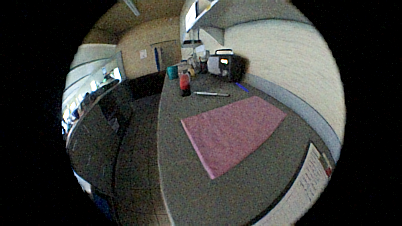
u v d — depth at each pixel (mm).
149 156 968
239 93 323
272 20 125
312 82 113
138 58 1830
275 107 232
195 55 1127
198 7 507
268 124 174
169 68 501
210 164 116
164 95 334
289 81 214
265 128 165
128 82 2062
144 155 969
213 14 222
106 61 2424
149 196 534
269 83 300
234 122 189
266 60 282
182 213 58
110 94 961
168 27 1603
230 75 399
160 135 167
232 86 389
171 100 292
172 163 120
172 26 1625
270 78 301
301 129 144
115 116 1216
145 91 2549
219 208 64
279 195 53
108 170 475
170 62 2359
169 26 1591
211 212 60
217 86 388
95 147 402
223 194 80
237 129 171
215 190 86
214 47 638
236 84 416
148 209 391
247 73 408
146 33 1443
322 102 86
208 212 60
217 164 116
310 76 114
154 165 872
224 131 169
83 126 260
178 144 150
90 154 271
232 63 360
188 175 105
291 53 152
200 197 79
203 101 275
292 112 212
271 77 294
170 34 1787
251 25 239
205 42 748
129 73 1947
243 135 157
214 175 102
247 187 83
